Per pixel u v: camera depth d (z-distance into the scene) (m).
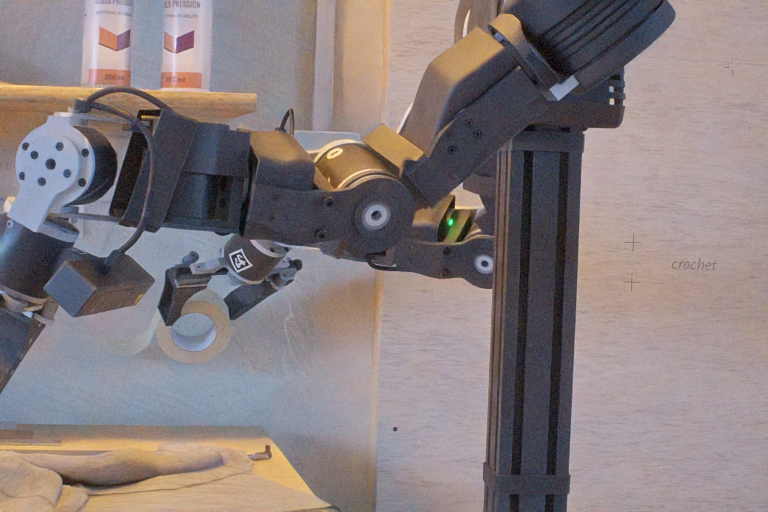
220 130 1.083
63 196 1.045
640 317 1.849
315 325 1.818
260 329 1.805
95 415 1.771
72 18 1.742
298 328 1.814
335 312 1.822
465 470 1.814
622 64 1.111
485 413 1.816
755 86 1.864
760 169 1.871
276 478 1.478
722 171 1.860
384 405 1.790
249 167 1.106
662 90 1.839
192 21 1.645
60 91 1.539
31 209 1.044
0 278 1.055
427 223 1.540
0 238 1.057
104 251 1.764
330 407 1.827
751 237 1.873
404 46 1.773
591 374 1.840
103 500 1.328
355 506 1.839
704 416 1.873
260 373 1.808
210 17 1.663
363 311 1.829
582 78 1.128
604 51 1.123
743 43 1.858
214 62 1.778
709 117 1.853
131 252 1.770
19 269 1.055
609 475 1.851
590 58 1.117
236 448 1.635
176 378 1.788
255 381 1.807
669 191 1.848
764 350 1.884
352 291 1.825
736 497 1.887
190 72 1.648
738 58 1.857
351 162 1.138
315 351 1.820
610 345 1.843
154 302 1.778
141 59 1.761
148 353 1.780
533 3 1.112
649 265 1.847
